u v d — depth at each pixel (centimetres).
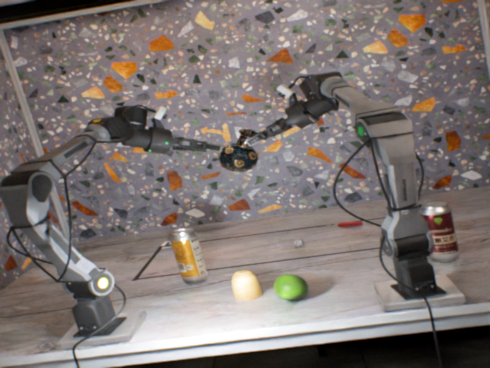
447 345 252.2
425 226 119.4
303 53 216.1
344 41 214.2
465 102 216.5
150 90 222.9
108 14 217.4
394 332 119.3
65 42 220.8
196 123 224.7
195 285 155.7
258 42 216.2
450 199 210.3
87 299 126.8
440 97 216.6
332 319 119.0
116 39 219.3
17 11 625.6
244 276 137.5
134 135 140.0
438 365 236.3
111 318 129.2
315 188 227.6
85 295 127.6
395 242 119.1
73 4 620.7
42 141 230.3
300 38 214.9
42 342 131.3
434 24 210.8
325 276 146.6
